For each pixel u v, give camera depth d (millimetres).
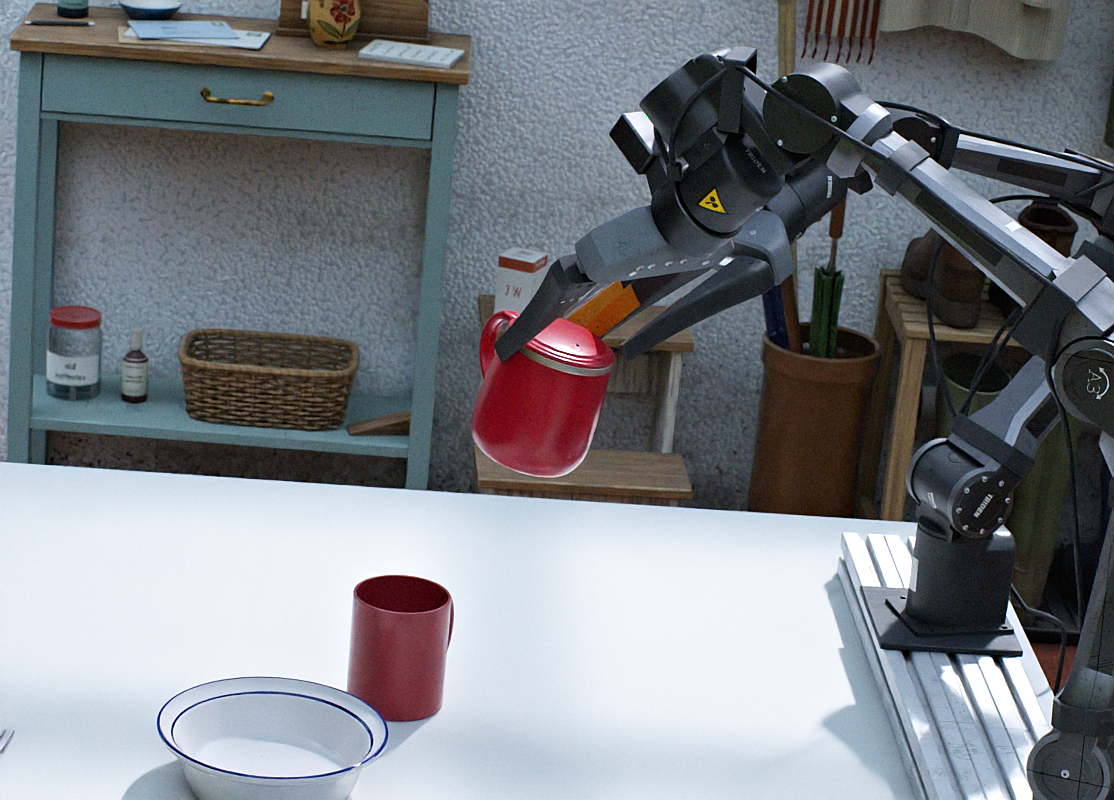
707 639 2612
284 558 2698
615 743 2397
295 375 4791
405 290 4991
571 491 4731
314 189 4928
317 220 4946
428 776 2310
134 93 4598
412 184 4929
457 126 4896
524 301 4803
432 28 4839
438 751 2353
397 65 4578
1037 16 4737
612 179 4933
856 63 4873
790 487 4780
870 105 2014
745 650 2596
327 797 2218
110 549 2680
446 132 4633
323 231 4953
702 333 5027
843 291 5007
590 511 2879
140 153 4900
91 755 2288
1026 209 4707
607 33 4848
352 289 4989
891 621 2568
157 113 4610
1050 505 4762
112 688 2405
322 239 4958
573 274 2093
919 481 2551
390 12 4706
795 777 2366
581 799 2297
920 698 2451
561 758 2362
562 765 2350
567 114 4893
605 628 2615
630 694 2488
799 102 1994
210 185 4922
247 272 4975
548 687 2487
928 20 4744
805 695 2518
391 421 4855
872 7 4798
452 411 5066
